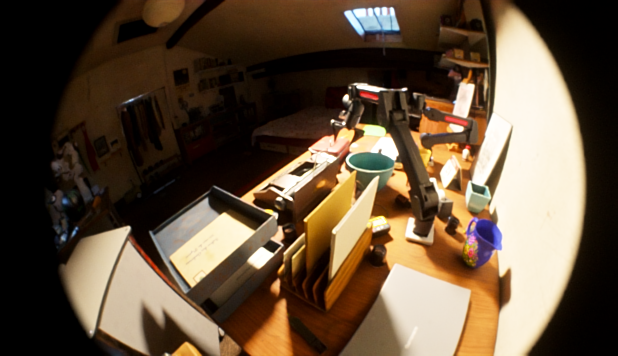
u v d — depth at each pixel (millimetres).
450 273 393
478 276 355
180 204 2093
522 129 336
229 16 1766
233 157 3185
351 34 2175
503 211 440
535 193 254
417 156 493
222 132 3929
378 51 2423
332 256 291
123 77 1691
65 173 681
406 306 333
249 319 359
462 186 703
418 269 429
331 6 1579
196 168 2997
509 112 428
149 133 2218
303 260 390
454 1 849
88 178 1560
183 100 2927
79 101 1066
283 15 1845
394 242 520
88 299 176
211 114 3283
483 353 179
